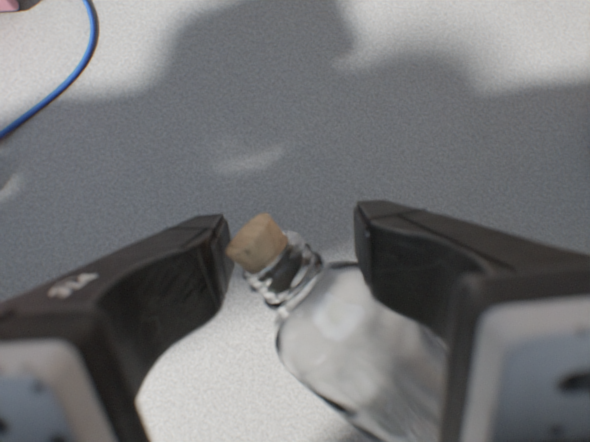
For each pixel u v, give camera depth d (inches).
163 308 3.03
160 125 8.09
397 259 3.09
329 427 7.39
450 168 8.36
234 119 8.21
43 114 7.96
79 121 7.99
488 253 2.39
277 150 8.17
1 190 7.67
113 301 2.50
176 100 8.19
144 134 8.03
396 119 8.45
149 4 8.50
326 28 8.68
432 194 8.24
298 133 8.25
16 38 8.18
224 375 7.41
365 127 8.37
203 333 7.51
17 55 8.12
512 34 8.98
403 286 3.15
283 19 8.65
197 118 8.16
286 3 8.71
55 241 7.59
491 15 9.03
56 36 8.24
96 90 8.11
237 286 7.69
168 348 3.14
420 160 8.34
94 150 7.91
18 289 7.40
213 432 7.24
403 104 8.52
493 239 2.61
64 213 7.68
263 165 8.10
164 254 2.94
